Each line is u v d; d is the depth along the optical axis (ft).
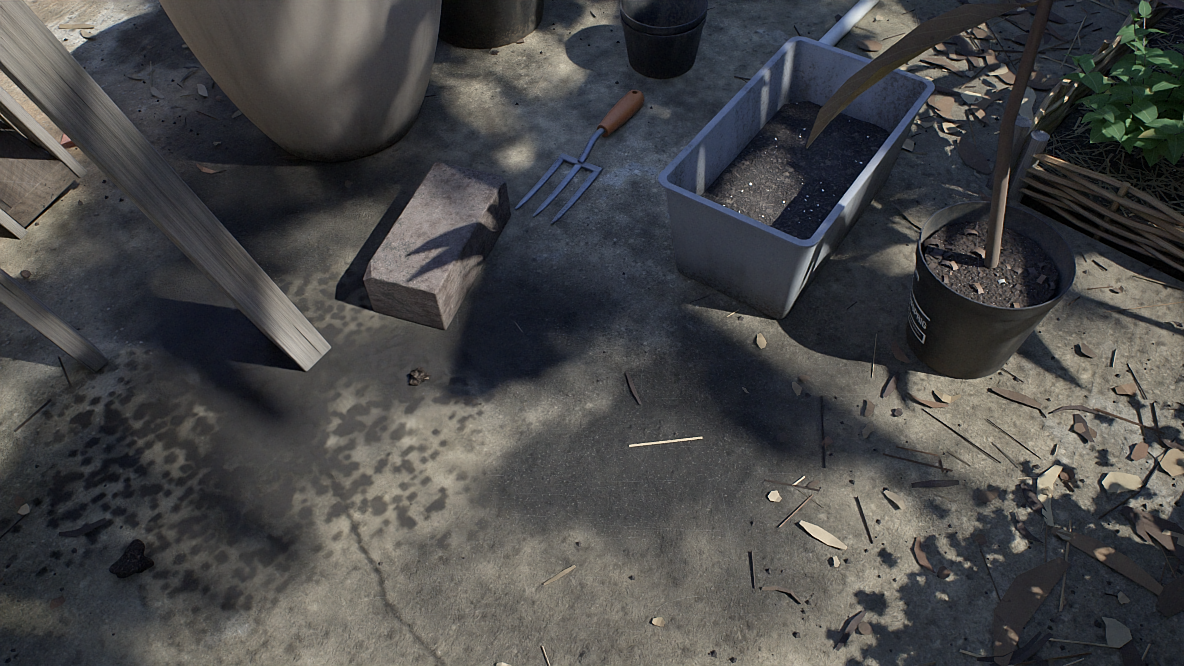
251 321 3.893
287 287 4.186
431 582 3.279
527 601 3.223
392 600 3.241
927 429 3.611
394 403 3.769
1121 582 3.199
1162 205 3.945
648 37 4.832
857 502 3.423
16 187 4.388
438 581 3.280
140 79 5.222
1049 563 3.230
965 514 3.379
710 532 3.366
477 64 5.211
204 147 4.829
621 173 4.600
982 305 3.322
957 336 3.529
